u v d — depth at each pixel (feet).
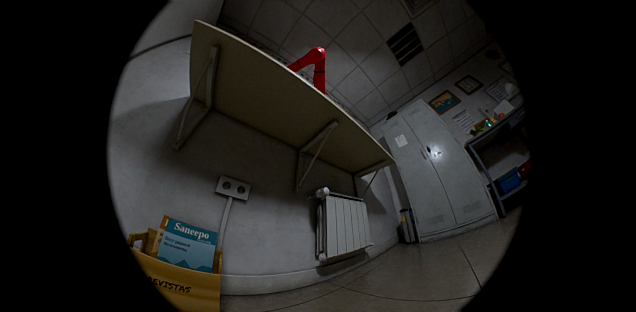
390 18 3.211
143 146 0.693
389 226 4.160
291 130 2.328
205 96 1.523
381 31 3.823
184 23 1.152
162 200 0.736
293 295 1.016
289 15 3.431
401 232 4.532
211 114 1.709
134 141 0.579
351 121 2.130
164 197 0.771
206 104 1.561
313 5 3.112
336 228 1.964
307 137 2.503
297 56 5.104
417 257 1.773
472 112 3.261
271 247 1.436
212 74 1.182
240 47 1.046
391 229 4.168
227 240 1.112
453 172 2.830
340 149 2.851
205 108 1.572
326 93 6.513
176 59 1.320
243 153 1.884
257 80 1.459
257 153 2.079
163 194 0.773
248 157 1.919
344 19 3.597
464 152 2.651
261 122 2.131
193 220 0.939
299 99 1.765
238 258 1.070
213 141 1.579
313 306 0.796
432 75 5.065
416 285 0.810
